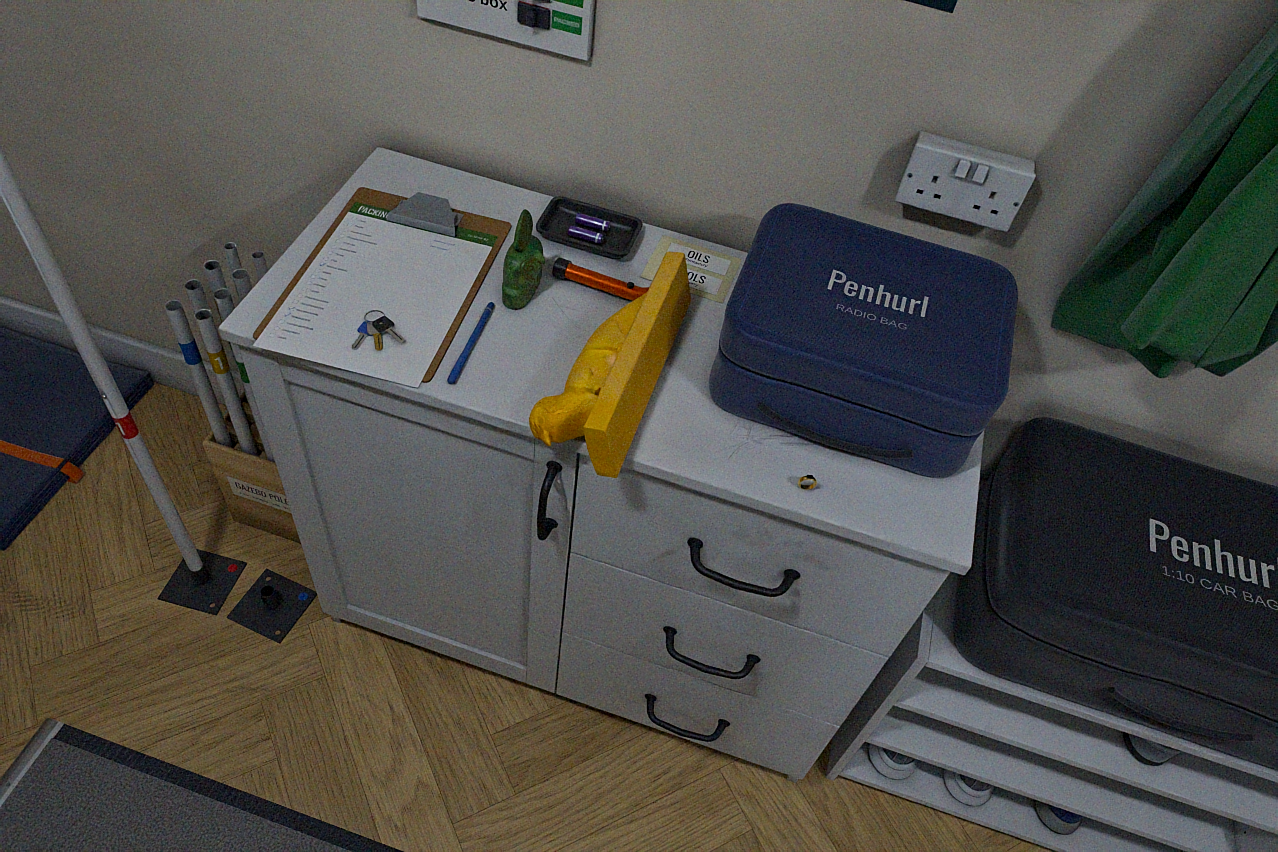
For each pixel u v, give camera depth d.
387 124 1.408
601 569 1.328
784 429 1.147
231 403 1.625
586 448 1.112
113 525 1.892
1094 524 1.277
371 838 1.577
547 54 1.242
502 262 1.289
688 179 1.318
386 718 1.706
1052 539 1.242
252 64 1.403
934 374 1.049
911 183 1.180
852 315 1.106
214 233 1.711
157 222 1.738
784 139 1.228
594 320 1.238
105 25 1.434
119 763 1.604
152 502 1.934
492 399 1.135
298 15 1.315
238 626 1.786
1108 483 1.321
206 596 1.813
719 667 1.434
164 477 1.975
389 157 1.408
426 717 1.715
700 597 1.302
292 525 1.860
